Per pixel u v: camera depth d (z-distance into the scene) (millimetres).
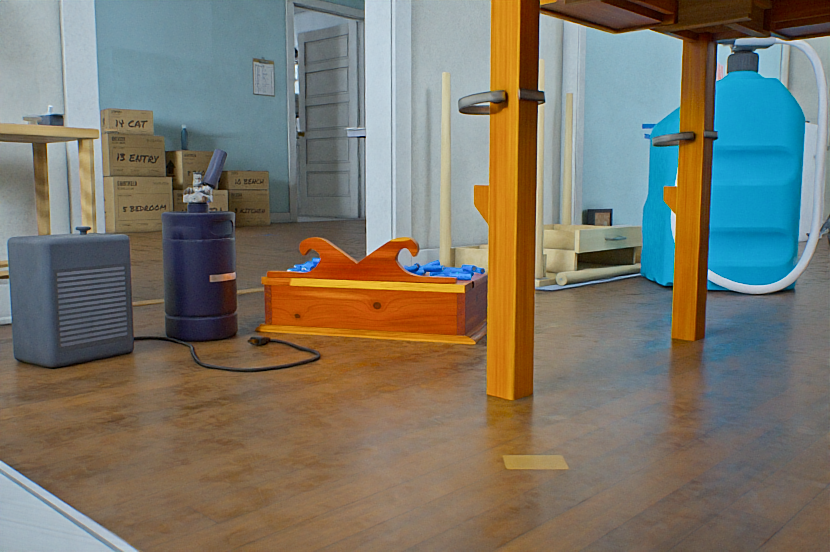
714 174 2388
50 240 1354
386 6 2685
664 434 1014
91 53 1925
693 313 1629
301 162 8623
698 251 1612
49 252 1350
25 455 933
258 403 1159
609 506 784
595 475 869
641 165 3902
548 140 3429
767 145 2353
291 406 1143
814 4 1424
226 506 784
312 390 1234
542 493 818
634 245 2879
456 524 742
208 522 746
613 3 1300
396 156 2726
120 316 1476
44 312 1359
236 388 1246
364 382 1285
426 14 2805
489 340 1199
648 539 711
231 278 1649
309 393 1216
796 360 1451
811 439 994
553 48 3401
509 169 1145
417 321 1632
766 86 2333
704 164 1598
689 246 1623
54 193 1904
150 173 5791
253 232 5649
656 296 2310
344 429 1034
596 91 3537
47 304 1357
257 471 881
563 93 3469
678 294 1649
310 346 1577
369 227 2838
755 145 2354
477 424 1056
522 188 1150
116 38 5964
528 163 1155
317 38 8276
